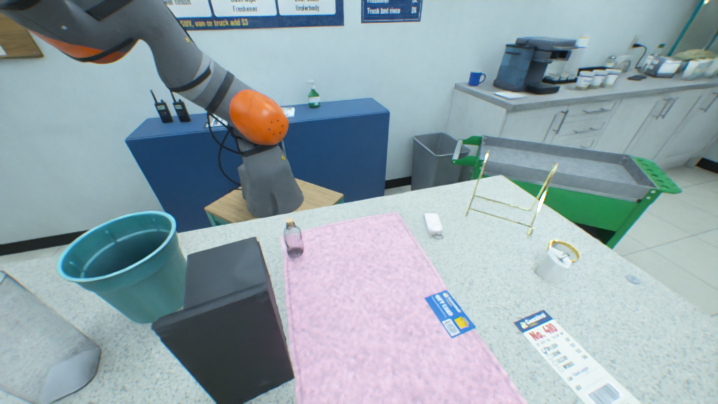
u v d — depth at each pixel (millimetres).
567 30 2073
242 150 958
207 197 1664
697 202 2261
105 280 388
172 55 633
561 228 681
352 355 433
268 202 1006
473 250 623
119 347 453
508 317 487
